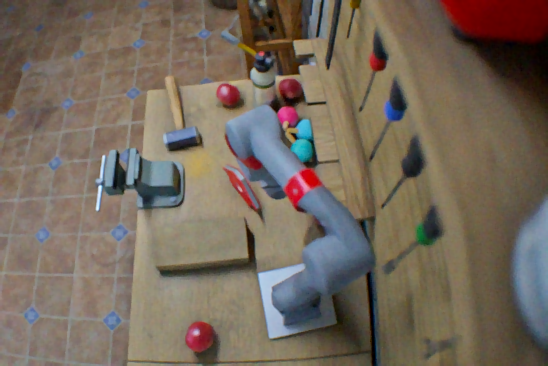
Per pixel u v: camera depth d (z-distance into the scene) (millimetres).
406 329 499
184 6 2784
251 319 873
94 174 2271
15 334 1924
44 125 2560
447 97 173
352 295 831
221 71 2394
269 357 819
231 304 902
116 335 1804
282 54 2055
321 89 855
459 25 167
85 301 1925
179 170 1093
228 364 836
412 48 193
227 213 1013
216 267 955
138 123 2362
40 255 2112
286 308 740
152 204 1065
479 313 123
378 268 676
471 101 168
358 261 416
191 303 928
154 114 1223
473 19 154
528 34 147
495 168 148
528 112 153
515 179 142
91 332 1840
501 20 145
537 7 128
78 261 2039
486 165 151
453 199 150
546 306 94
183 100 1221
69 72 2745
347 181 740
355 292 832
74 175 2304
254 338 850
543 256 100
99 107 2504
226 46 2485
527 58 167
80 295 1946
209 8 2707
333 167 993
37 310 1962
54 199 2261
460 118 166
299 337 822
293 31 1483
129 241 2022
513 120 155
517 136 150
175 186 1038
